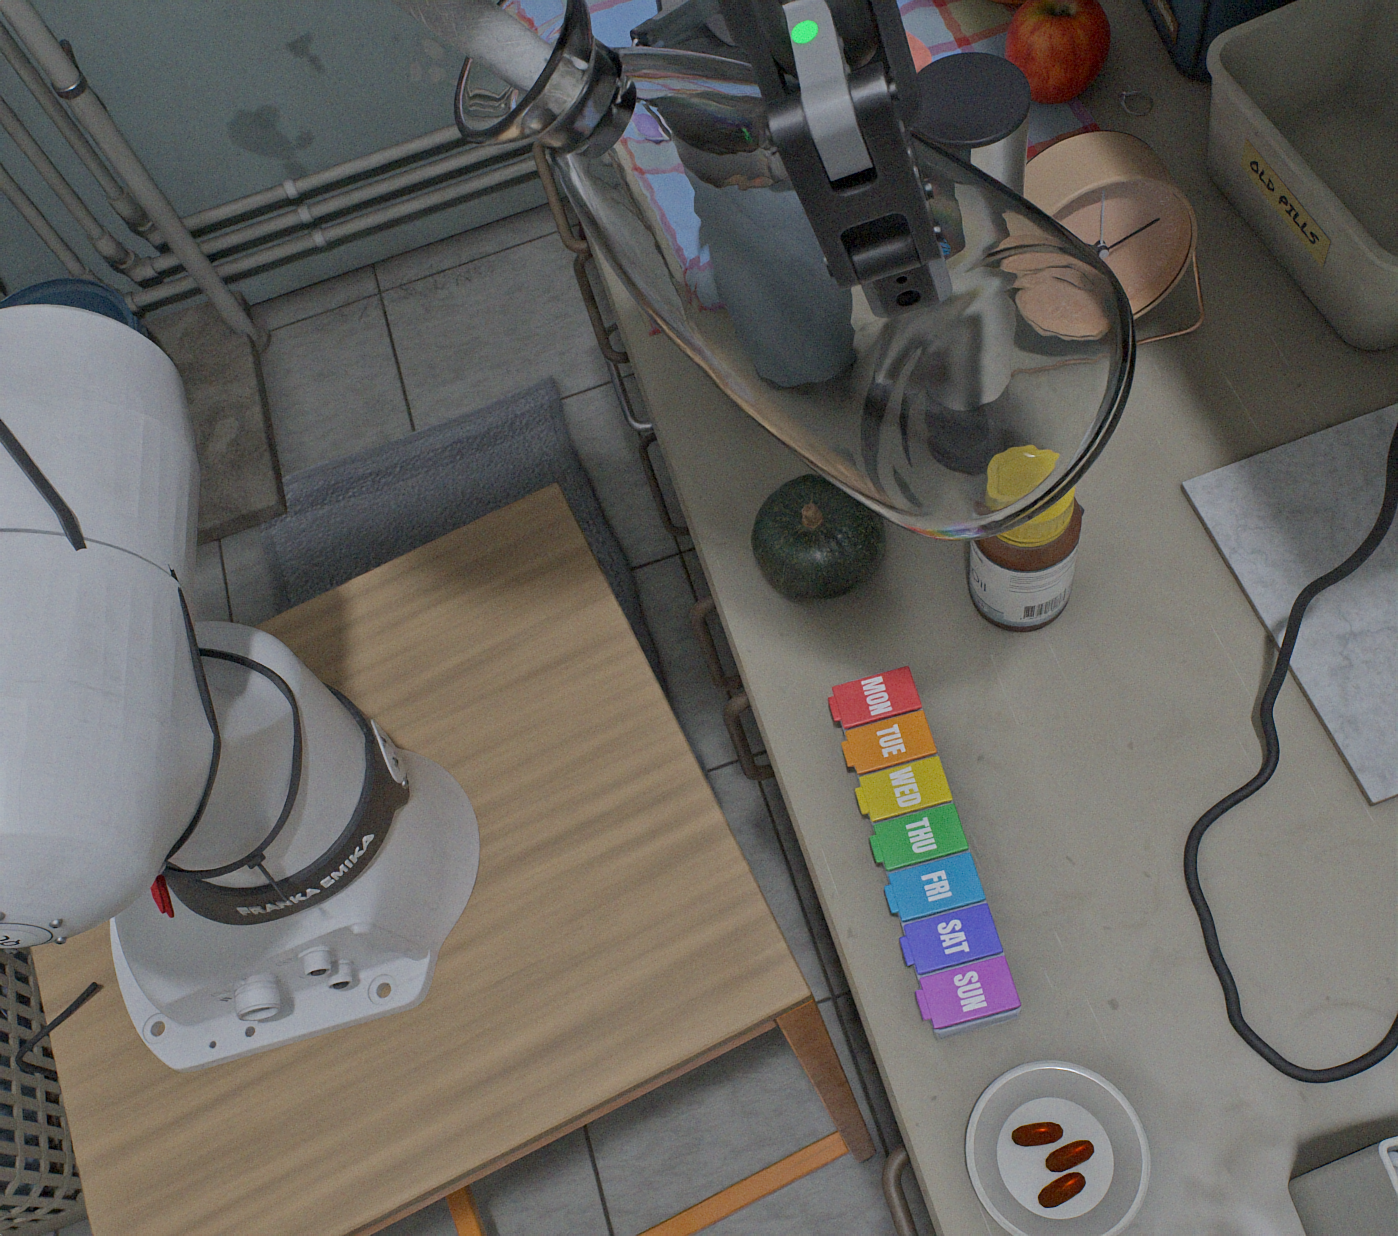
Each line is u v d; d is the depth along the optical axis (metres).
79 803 0.462
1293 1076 0.635
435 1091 0.762
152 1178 0.764
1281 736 0.710
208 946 0.725
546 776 0.835
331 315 2.115
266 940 0.722
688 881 0.793
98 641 0.485
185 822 0.531
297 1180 0.752
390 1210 0.739
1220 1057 0.647
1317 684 0.712
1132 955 0.673
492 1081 0.760
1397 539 0.741
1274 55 0.828
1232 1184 0.623
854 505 0.752
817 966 1.570
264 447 1.969
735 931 0.776
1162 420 0.803
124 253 1.945
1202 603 0.749
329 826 0.673
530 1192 1.508
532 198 2.135
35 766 0.457
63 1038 0.808
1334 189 0.852
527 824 0.824
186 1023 0.782
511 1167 1.523
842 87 0.274
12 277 1.976
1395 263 0.720
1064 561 0.696
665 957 0.776
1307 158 0.865
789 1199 1.466
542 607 0.888
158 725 0.496
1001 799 0.717
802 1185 1.470
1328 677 0.713
